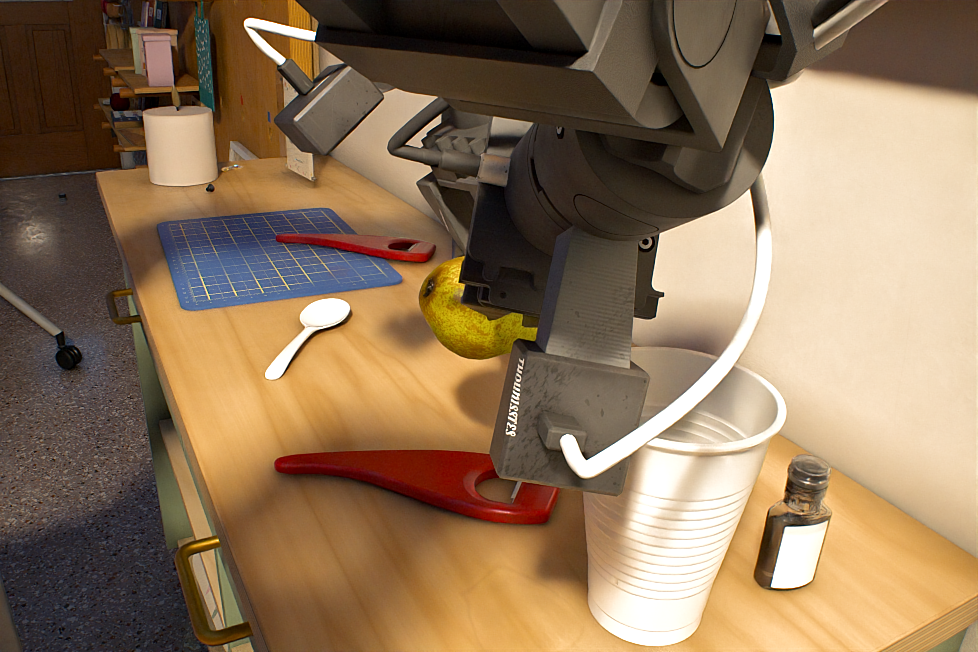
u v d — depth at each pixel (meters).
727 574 0.430
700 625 0.395
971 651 0.460
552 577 0.425
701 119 0.169
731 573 0.431
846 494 0.502
